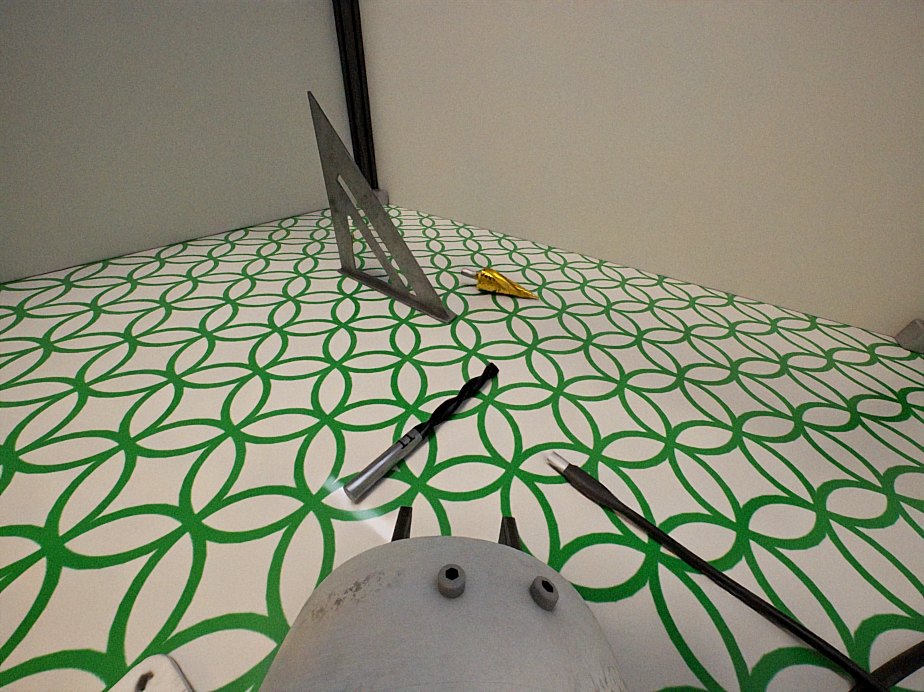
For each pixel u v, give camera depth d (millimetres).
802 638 142
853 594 162
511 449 218
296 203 575
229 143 463
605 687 56
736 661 139
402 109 560
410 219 606
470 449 216
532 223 532
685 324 361
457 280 415
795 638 147
